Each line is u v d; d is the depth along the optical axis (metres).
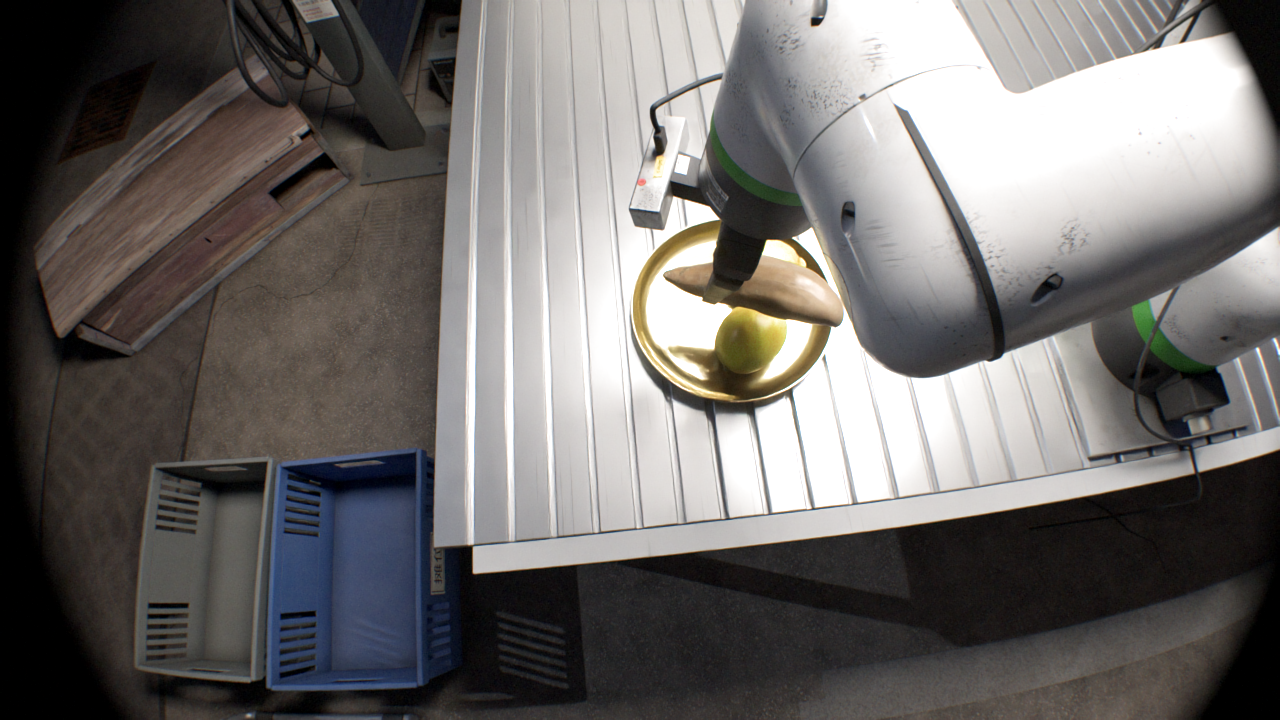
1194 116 0.176
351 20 1.326
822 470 0.643
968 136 0.208
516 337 0.720
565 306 0.732
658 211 0.412
